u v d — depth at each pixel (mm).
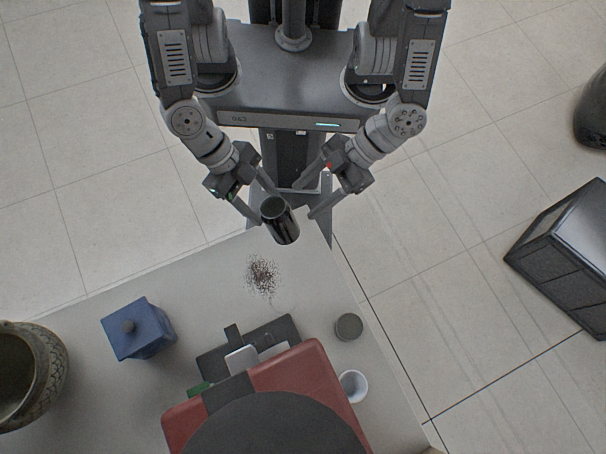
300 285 1066
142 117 2240
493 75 2517
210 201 2095
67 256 1946
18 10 2437
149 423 931
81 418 925
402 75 632
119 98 2272
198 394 570
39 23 2414
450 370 1886
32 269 1914
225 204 2095
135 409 939
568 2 2787
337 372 998
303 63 949
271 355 621
